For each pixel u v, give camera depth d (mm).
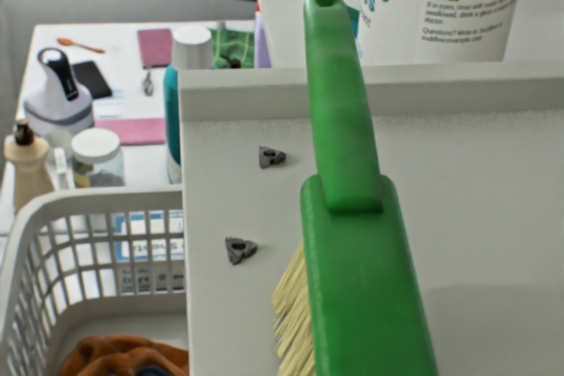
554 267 372
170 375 1109
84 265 1190
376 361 253
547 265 373
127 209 1147
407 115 458
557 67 463
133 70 1784
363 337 259
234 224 387
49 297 1172
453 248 380
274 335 336
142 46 1841
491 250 379
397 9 561
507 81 453
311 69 360
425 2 548
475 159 430
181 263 1209
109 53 1833
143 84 1712
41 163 1366
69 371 1130
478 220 395
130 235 1170
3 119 2082
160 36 1876
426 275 366
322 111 336
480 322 347
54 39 1871
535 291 361
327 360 255
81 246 1376
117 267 1201
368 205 300
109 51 1840
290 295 332
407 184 413
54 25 1918
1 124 2090
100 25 1924
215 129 443
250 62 1821
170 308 1254
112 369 1118
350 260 283
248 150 430
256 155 427
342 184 305
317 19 383
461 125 453
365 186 304
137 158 1557
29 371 1037
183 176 413
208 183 409
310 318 303
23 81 1911
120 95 1712
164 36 1877
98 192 1129
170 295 1241
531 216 398
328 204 304
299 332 316
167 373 1107
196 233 382
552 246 383
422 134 445
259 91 441
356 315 266
